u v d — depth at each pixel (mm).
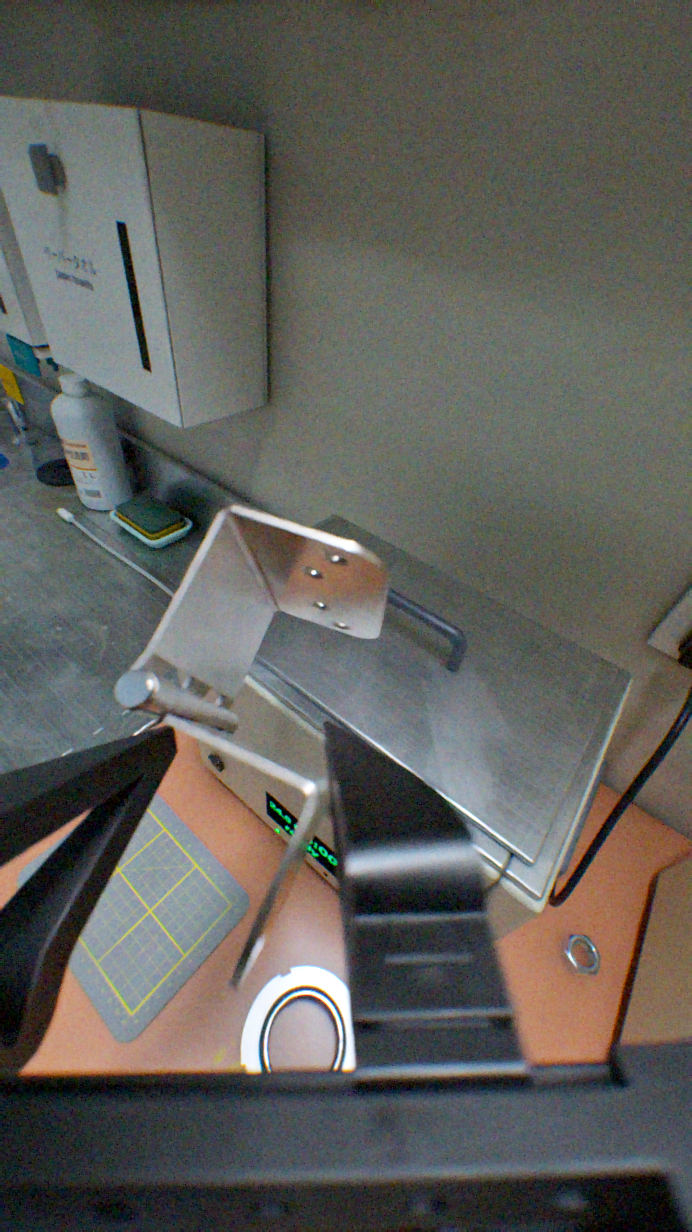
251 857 446
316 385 517
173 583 712
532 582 475
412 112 336
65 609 646
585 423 370
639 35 253
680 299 299
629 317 320
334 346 478
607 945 426
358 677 300
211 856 440
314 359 501
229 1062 342
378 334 441
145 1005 358
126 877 419
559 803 253
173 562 744
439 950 59
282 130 399
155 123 338
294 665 301
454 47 303
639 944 429
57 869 101
